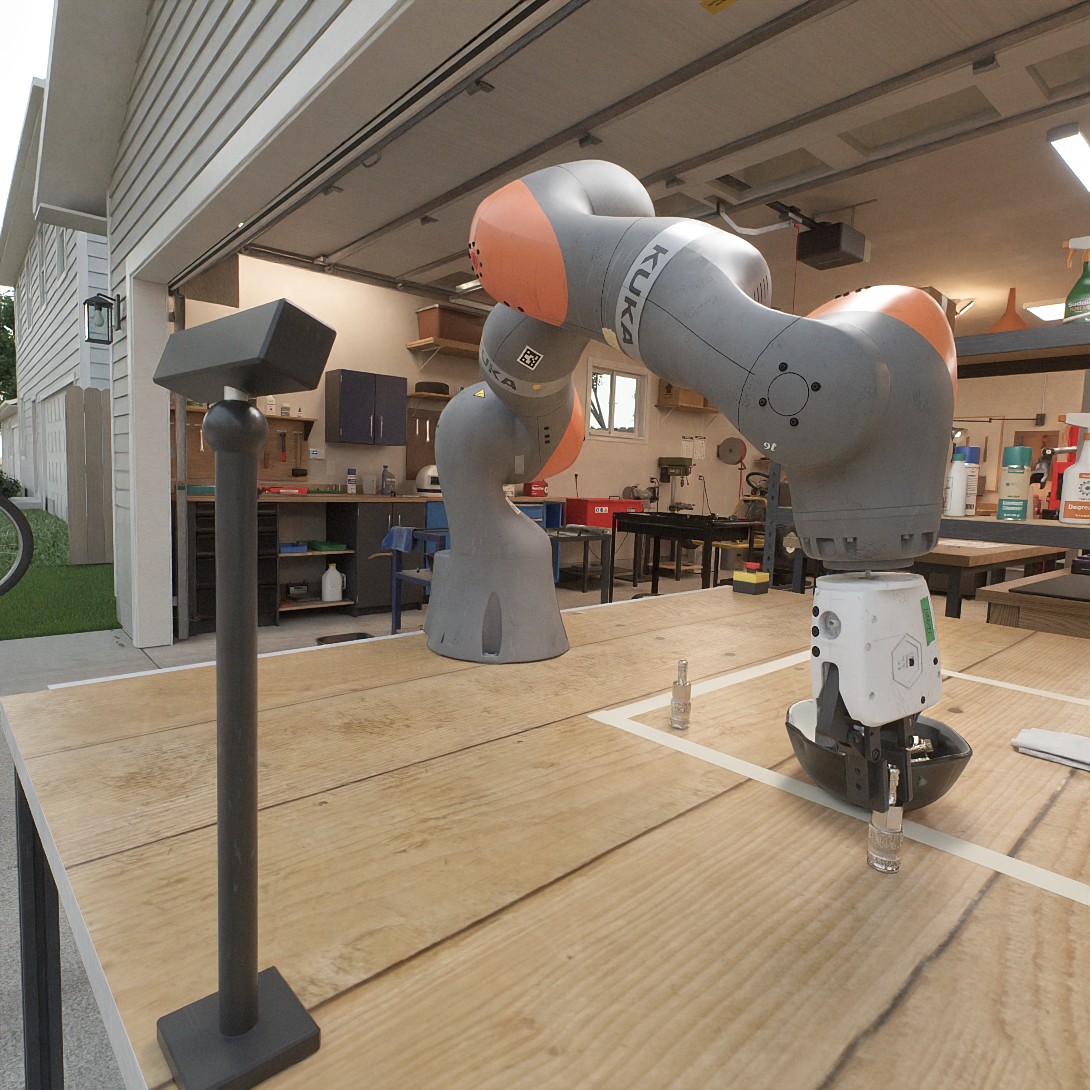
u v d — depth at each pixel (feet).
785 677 3.409
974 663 3.831
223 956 1.086
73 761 2.160
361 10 5.362
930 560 7.347
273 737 2.411
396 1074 1.085
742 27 6.661
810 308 20.296
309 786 2.052
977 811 2.055
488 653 3.493
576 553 23.788
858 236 12.877
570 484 23.297
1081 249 5.393
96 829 1.769
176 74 10.018
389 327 18.432
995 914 1.556
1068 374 22.204
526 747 2.408
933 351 1.499
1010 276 16.594
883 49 6.913
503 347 2.852
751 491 29.507
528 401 3.079
